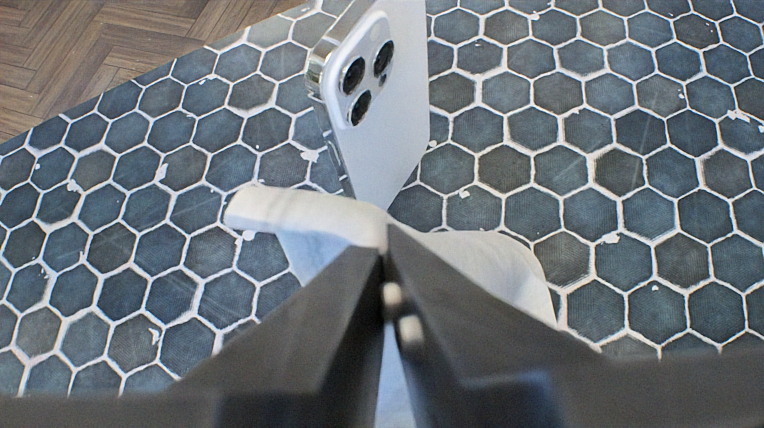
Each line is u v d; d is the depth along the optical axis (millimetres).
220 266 306
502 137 324
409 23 215
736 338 262
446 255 133
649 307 274
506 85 340
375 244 90
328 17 379
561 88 336
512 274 220
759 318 265
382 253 89
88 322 299
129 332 295
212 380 52
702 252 283
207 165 336
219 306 296
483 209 306
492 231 300
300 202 95
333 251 170
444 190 313
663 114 321
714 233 287
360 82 193
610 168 309
